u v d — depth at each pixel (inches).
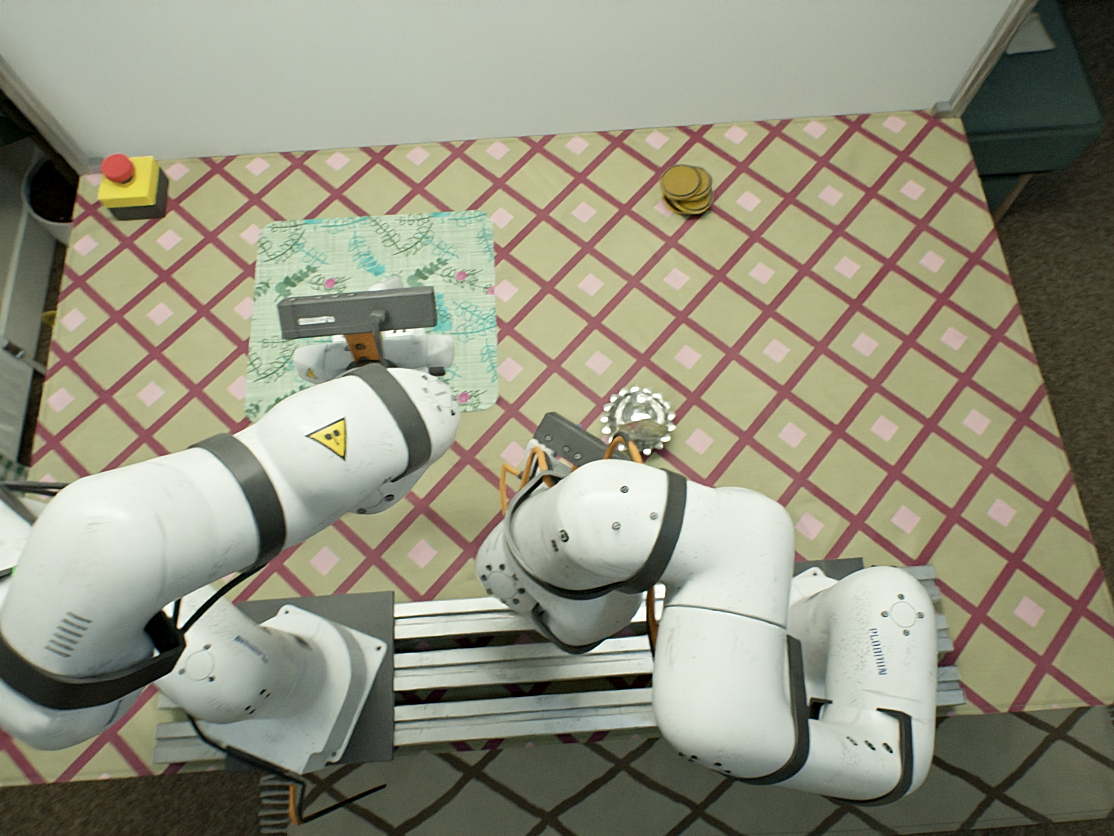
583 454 29.43
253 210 44.51
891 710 22.47
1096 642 35.64
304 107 42.70
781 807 58.51
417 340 27.34
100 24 36.90
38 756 34.62
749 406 39.90
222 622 24.38
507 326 41.70
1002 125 60.37
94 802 59.53
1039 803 58.35
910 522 37.69
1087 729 60.07
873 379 40.32
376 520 38.11
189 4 36.21
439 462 39.10
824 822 58.12
